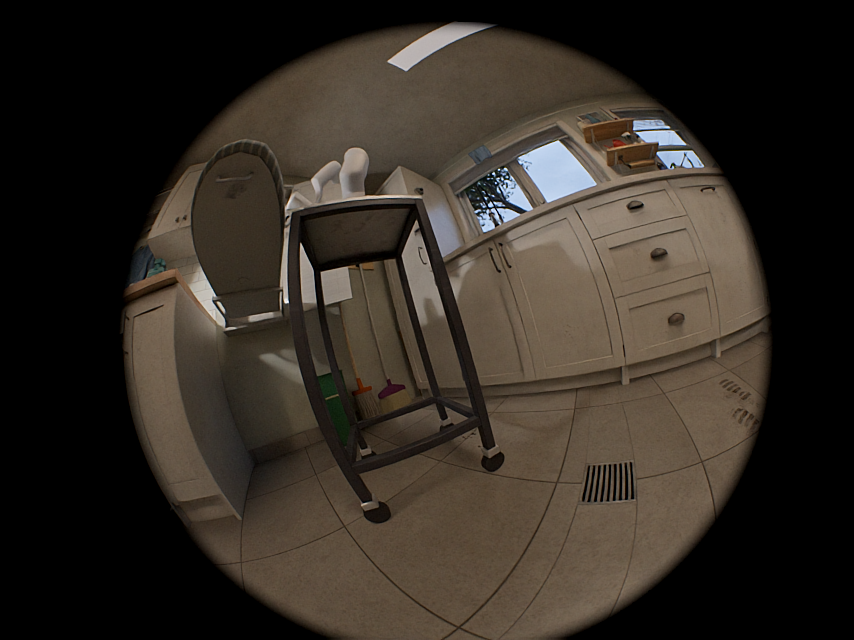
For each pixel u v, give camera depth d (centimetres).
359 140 88.4
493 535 23.0
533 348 84.4
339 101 36.4
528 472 39.9
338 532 25.1
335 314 122.1
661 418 27.8
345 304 129.4
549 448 46.5
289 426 81.2
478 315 101.5
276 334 87.5
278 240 38.4
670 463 13.8
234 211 17.3
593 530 13.9
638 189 31.6
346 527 27.6
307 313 106.0
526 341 86.1
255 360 74.1
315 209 33.2
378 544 22.9
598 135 45.9
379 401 134.0
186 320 21.6
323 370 108.2
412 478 50.5
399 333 161.1
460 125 95.5
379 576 13.3
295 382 92.0
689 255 24.7
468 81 39.5
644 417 33.9
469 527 26.8
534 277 78.2
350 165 42.8
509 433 64.4
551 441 49.5
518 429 64.9
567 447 43.2
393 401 135.5
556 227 65.3
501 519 27.0
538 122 74.3
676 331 37.5
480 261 94.0
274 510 26.0
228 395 55.0
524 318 84.7
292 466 59.3
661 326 42.9
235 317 61.5
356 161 43.6
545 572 9.8
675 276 33.2
